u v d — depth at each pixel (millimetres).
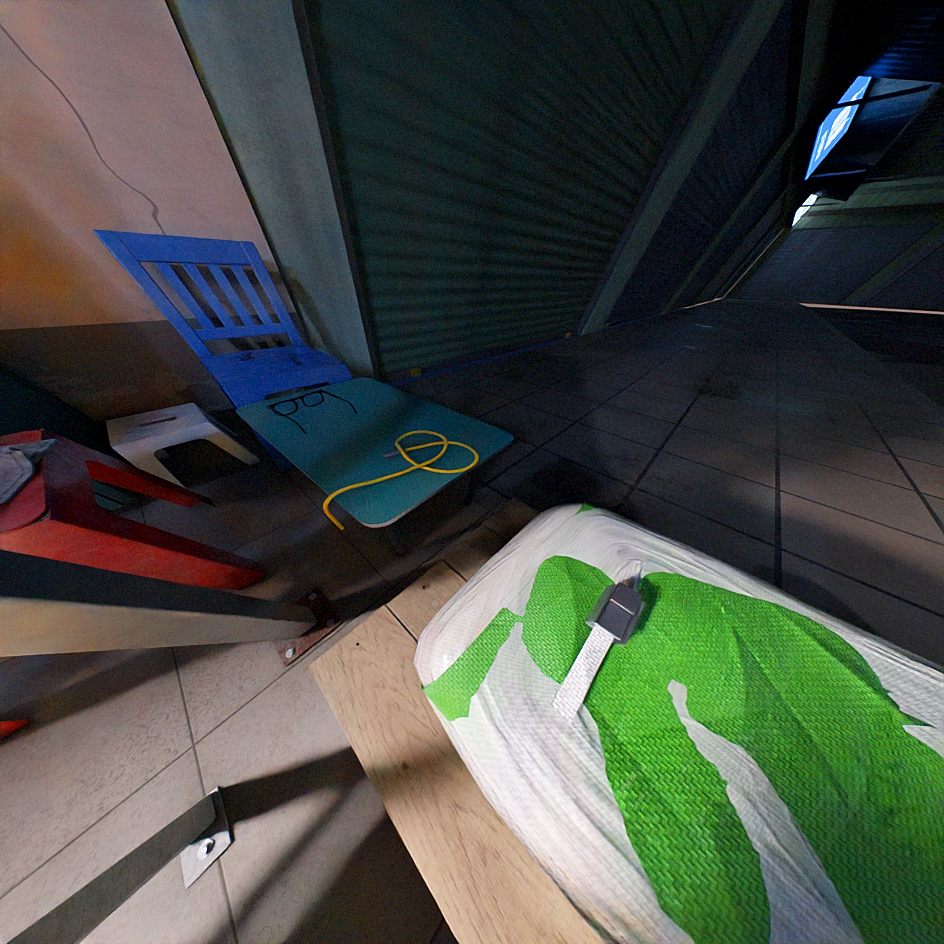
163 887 301
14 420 590
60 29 468
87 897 222
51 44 471
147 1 499
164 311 713
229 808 346
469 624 204
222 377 678
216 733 401
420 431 535
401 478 421
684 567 245
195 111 603
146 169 610
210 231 734
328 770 375
